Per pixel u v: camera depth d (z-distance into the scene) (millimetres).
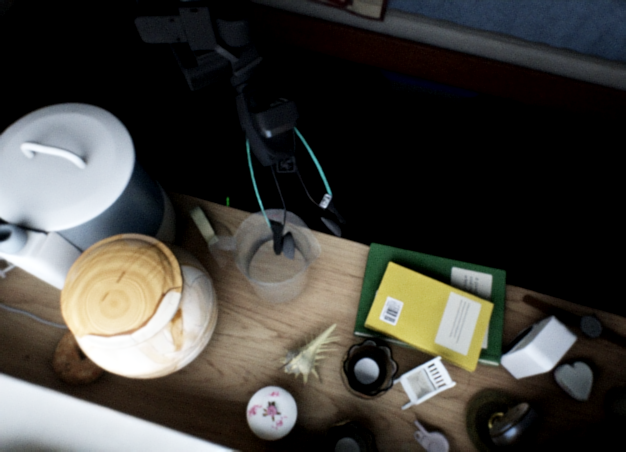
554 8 1323
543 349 662
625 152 1806
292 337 781
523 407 658
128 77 1880
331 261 836
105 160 612
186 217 861
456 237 1645
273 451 713
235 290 810
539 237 1654
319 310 800
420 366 731
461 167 1759
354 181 1722
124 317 528
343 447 699
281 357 756
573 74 1513
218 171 1538
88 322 528
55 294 798
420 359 773
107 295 533
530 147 1803
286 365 706
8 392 595
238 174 1536
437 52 1552
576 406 751
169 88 1864
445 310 747
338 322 793
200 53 532
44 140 621
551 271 1605
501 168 1762
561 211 1698
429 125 1830
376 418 735
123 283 538
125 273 543
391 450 718
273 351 771
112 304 530
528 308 812
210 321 631
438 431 730
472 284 791
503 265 1609
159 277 550
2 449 570
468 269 801
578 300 1567
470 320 742
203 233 811
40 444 573
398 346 780
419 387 716
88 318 528
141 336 534
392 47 1587
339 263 835
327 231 1640
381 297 753
